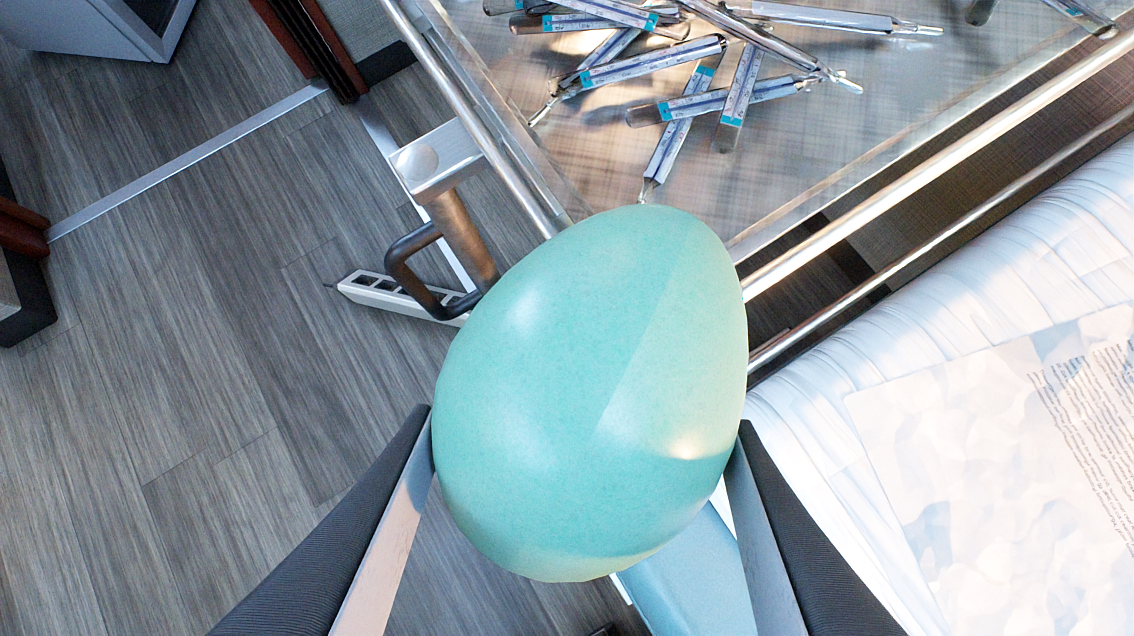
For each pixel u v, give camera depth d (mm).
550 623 1076
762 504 97
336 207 1378
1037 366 380
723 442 100
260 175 1420
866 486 365
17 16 1442
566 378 90
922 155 885
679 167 306
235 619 74
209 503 1186
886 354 388
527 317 96
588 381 89
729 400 100
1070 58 632
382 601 91
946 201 893
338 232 1357
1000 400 375
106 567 1162
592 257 100
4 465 1240
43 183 1457
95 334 1320
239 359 1277
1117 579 340
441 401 103
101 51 1524
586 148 313
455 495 100
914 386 380
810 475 369
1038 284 395
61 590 1154
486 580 1106
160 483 1206
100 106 1519
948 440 370
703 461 96
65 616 1138
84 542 1179
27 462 1239
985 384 378
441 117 1436
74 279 1367
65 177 1458
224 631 73
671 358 92
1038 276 397
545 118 321
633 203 301
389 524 93
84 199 1434
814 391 385
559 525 91
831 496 365
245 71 1522
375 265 1325
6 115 1531
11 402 1283
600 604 1080
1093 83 626
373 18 1326
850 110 309
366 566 84
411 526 105
